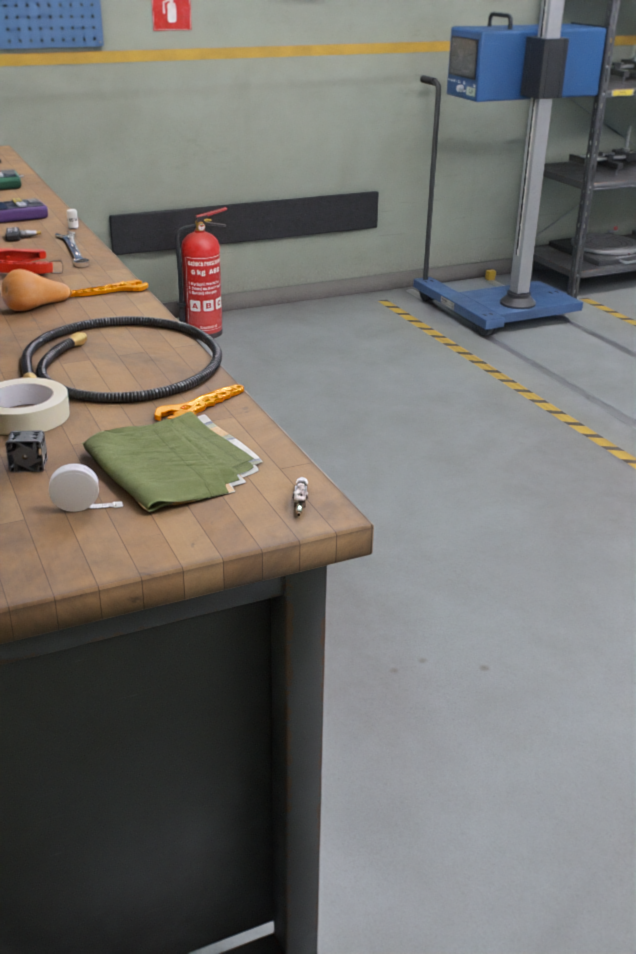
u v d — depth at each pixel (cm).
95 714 112.5
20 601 93.2
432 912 168.7
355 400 353.6
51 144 375.2
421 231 458.5
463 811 188.3
